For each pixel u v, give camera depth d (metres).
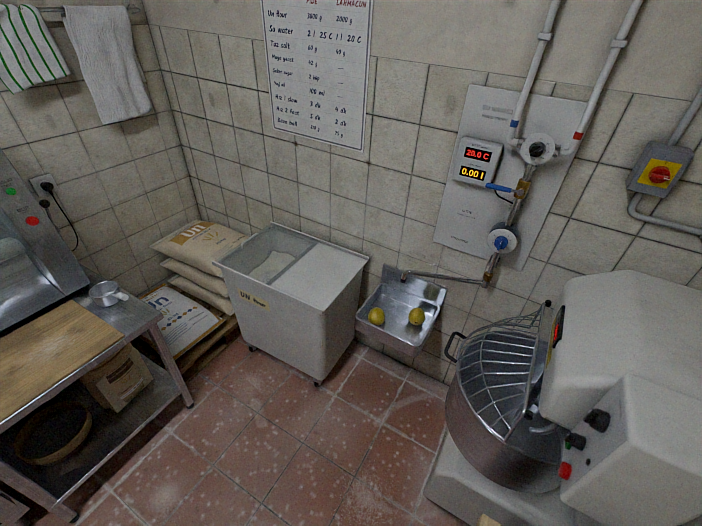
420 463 1.653
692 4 0.805
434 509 1.507
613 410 0.677
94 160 1.683
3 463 1.082
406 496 1.541
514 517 1.174
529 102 1.056
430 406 1.887
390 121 1.324
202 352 1.932
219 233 2.053
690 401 0.646
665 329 0.818
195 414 1.782
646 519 0.658
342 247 1.787
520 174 1.179
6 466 1.092
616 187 1.070
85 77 1.488
